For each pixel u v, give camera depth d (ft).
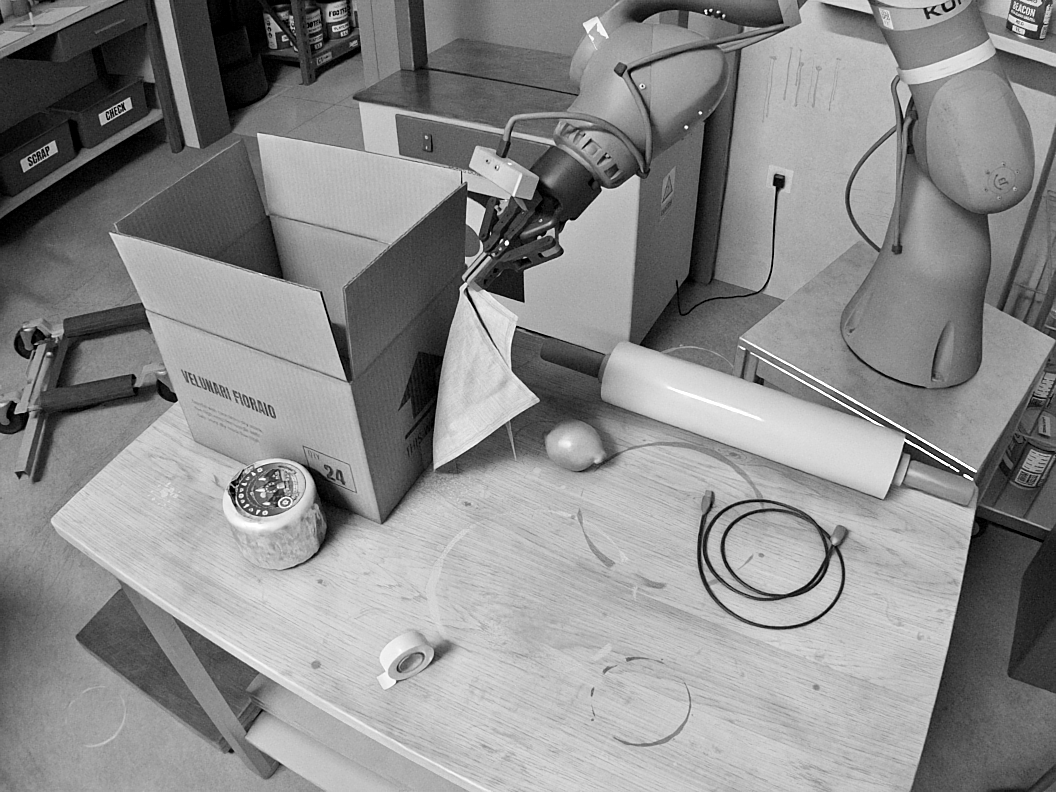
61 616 6.243
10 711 5.542
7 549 6.737
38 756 5.286
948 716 5.536
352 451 3.102
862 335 4.012
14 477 7.401
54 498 7.210
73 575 6.562
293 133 12.877
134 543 3.275
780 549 3.240
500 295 8.294
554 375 4.024
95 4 10.002
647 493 3.472
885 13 2.955
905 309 3.775
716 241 9.191
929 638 2.897
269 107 13.776
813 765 2.561
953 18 2.826
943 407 3.776
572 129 2.837
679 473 3.551
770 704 2.743
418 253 2.938
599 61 2.806
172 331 3.188
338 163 3.354
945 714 5.551
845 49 7.205
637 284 7.527
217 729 5.324
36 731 5.440
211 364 3.202
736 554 3.229
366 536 3.320
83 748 5.379
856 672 2.815
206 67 12.028
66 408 7.802
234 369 3.142
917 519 3.325
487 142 7.151
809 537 3.279
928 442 3.607
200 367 3.259
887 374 3.932
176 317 3.105
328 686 2.820
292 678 2.839
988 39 2.908
